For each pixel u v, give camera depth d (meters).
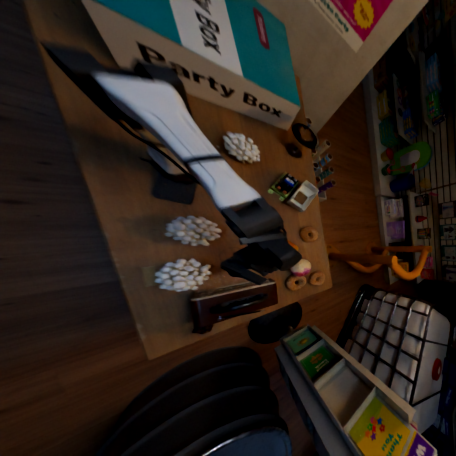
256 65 0.480
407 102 2.084
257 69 0.482
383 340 1.485
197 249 0.496
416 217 2.267
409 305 1.589
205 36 0.398
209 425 0.619
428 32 1.880
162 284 0.417
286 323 1.262
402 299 1.702
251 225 0.273
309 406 0.570
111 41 0.347
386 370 1.345
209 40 0.404
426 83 1.842
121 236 0.397
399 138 2.326
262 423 0.683
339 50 0.674
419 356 1.241
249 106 0.555
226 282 0.547
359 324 1.814
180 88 0.221
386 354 1.425
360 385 0.629
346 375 0.680
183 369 0.910
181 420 0.636
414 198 2.253
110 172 0.387
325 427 0.502
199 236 0.459
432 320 1.498
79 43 0.359
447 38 1.782
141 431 0.626
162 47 0.367
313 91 0.852
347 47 0.666
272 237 0.314
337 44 0.652
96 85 0.181
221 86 0.473
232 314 0.470
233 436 0.586
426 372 1.380
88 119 0.366
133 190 0.410
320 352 0.819
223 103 0.530
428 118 1.895
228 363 0.966
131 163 0.408
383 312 1.711
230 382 0.832
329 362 0.748
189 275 0.442
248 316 0.594
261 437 0.666
